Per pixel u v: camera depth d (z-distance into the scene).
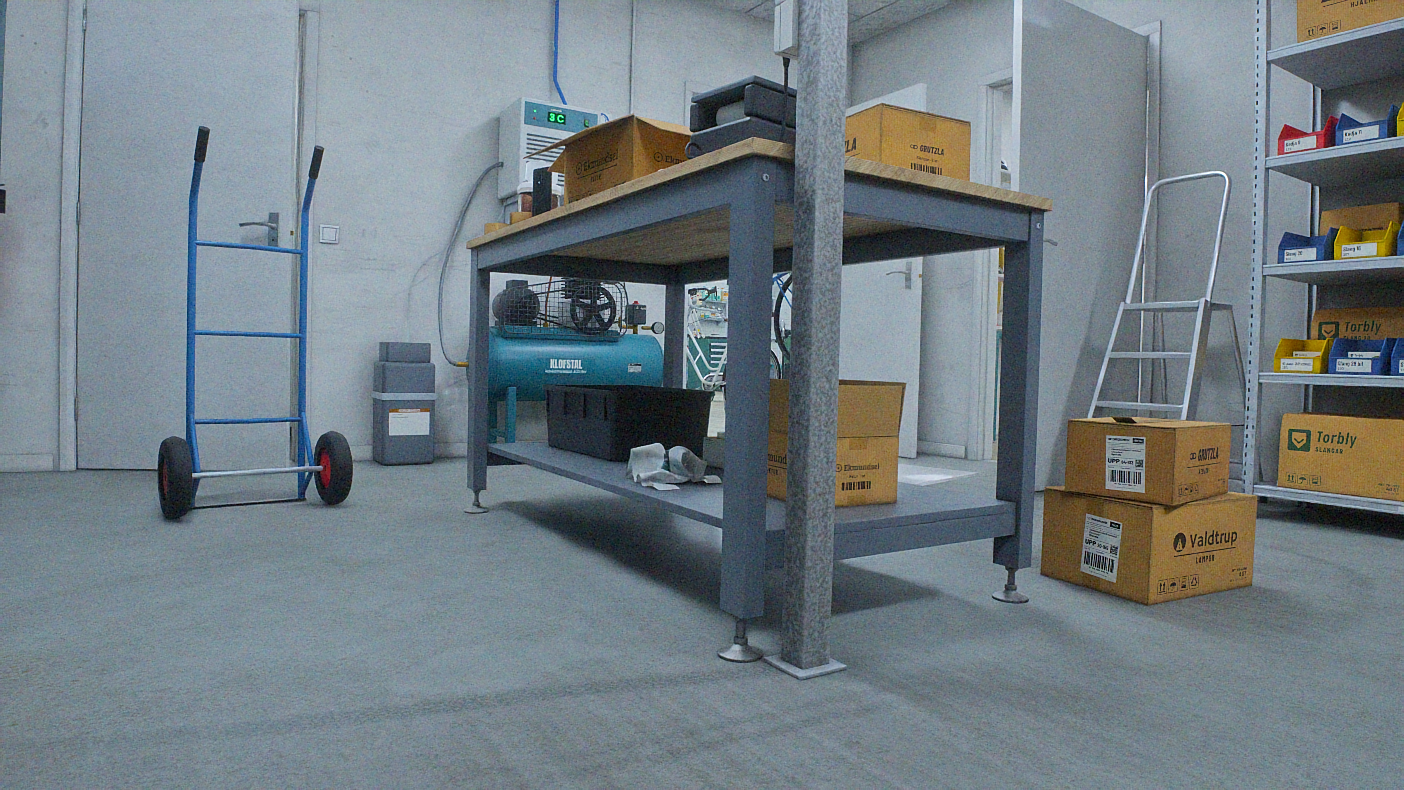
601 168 2.063
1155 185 3.375
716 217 2.015
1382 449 2.599
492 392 3.914
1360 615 1.729
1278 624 1.668
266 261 3.418
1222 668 1.415
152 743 1.044
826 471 1.380
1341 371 2.687
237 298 3.406
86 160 3.302
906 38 5.042
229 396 3.415
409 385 3.794
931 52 4.874
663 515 2.757
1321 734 1.147
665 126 1.898
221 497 2.774
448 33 4.071
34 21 3.187
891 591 1.891
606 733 1.135
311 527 2.403
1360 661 1.445
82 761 0.985
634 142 1.940
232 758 1.018
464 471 3.666
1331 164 2.783
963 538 1.722
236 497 2.785
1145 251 3.769
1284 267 2.826
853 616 1.697
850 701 1.264
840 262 1.378
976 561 2.199
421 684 1.283
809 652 1.377
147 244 3.348
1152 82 3.729
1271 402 3.321
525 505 2.872
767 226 1.410
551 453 2.528
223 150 3.377
